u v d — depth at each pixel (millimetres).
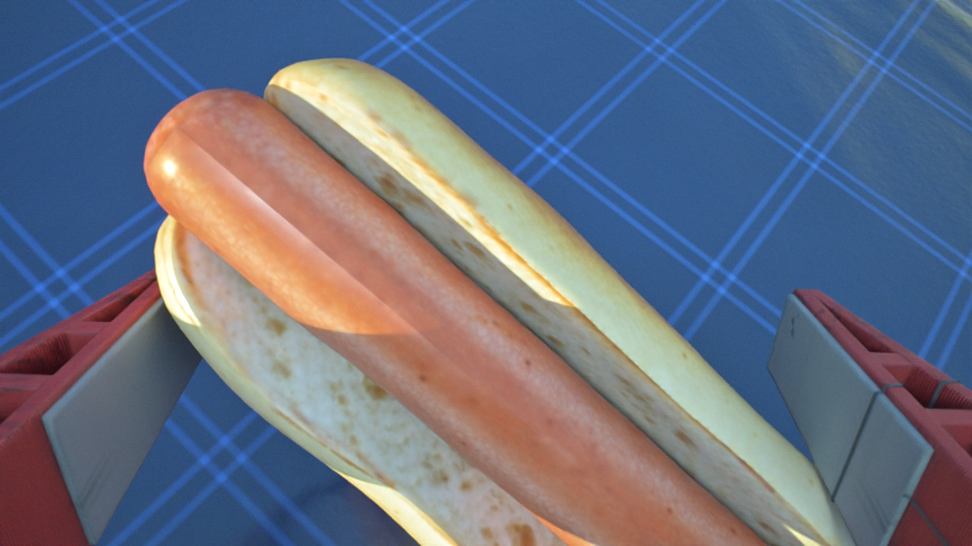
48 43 212
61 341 81
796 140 239
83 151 196
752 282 209
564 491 83
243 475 163
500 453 83
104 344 78
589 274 88
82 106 203
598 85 237
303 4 235
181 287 81
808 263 215
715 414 88
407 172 81
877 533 76
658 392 87
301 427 87
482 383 81
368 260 78
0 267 177
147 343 87
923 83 263
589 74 239
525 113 227
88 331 81
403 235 83
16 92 202
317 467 166
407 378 81
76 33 216
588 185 217
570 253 88
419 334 79
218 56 219
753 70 252
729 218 219
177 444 164
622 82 239
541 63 238
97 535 76
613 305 87
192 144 73
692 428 89
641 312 90
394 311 79
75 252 182
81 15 219
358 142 82
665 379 87
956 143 251
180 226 84
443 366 80
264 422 169
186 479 160
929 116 255
